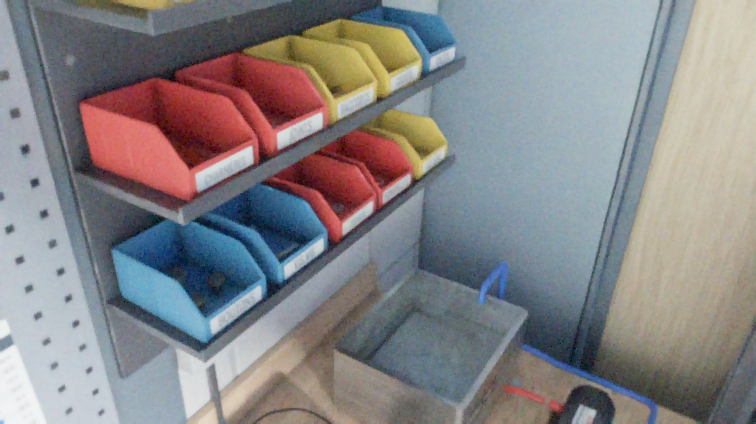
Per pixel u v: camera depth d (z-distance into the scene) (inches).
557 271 58.19
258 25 34.64
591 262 55.87
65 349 29.70
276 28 35.98
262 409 45.49
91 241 29.33
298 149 29.51
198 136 29.25
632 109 48.29
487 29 51.84
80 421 31.86
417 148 47.55
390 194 40.45
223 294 31.68
